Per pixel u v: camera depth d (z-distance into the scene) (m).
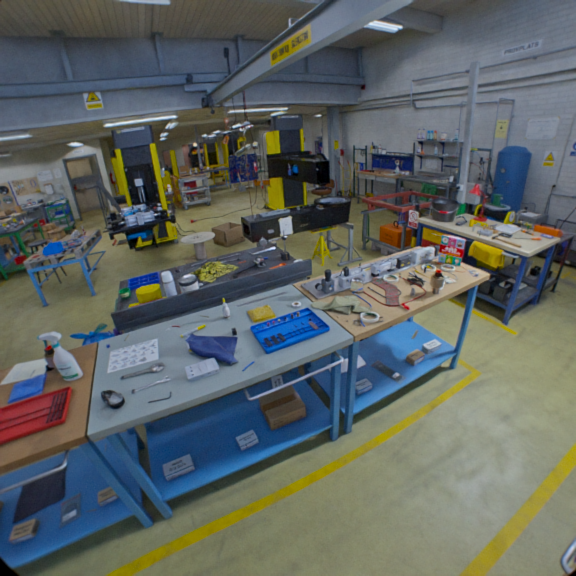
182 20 4.224
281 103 6.318
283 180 6.741
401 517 1.325
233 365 1.259
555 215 4.042
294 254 4.739
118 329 1.569
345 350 2.329
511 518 1.253
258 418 1.792
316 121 10.317
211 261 2.316
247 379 1.180
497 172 4.269
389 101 6.306
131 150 4.789
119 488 1.151
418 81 5.526
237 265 2.203
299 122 6.317
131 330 1.639
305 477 1.579
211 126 11.628
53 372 1.237
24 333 3.101
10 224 5.219
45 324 3.267
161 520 1.371
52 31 3.912
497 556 1.132
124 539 1.287
